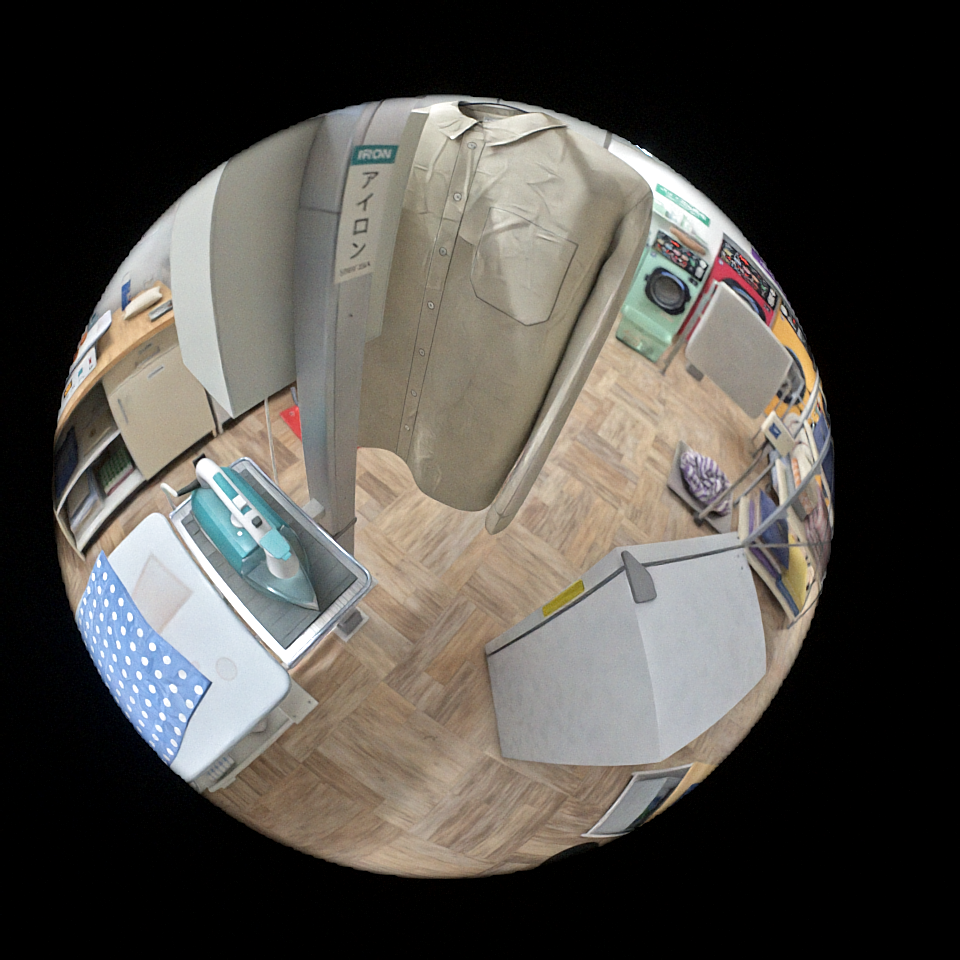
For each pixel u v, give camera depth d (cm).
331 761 98.1
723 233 235.4
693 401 288.1
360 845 75.3
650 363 304.0
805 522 143.2
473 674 127.8
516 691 104.4
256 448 163.4
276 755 93.7
